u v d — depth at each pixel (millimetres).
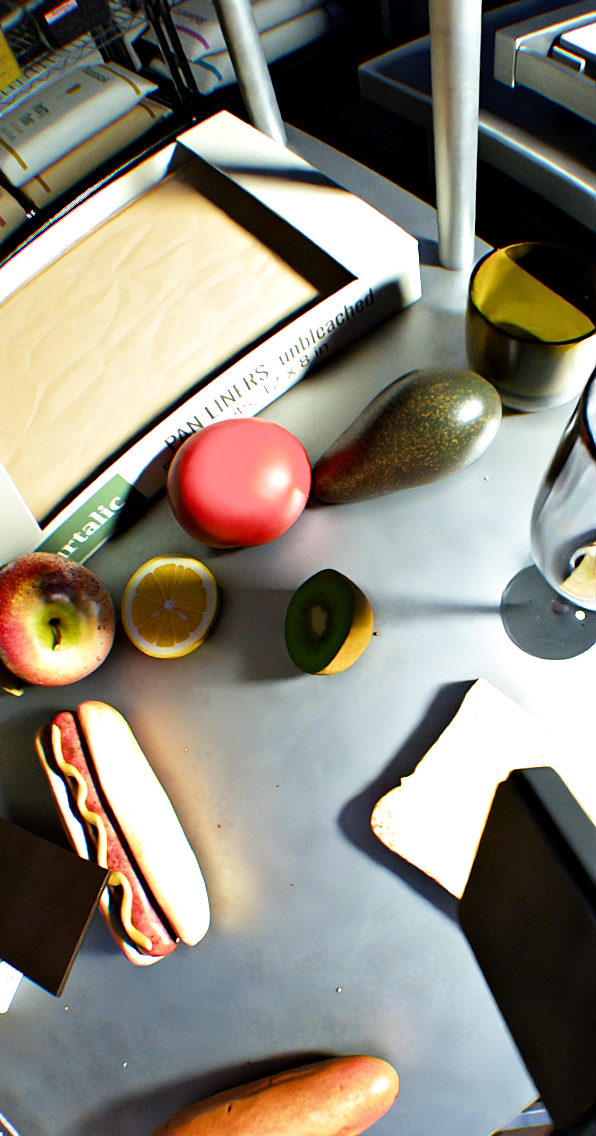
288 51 1279
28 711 354
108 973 335
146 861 300
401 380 311
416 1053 330
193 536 334
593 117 332
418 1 1173
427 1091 327
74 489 335
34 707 355
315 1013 333
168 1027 331
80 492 335
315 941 338
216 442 312
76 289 354
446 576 361
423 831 331
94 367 345
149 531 367
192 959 337
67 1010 332
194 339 346
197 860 344
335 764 350
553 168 402
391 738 351
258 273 351
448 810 332
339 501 350
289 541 365
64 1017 331
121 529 367
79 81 1074
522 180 434
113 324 349
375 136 1449
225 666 356
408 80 417
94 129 1130
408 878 342
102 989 334
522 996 74
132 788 312
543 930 70
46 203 1220
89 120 1095
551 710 352
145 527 367
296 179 339
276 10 1130
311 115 1468
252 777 349
